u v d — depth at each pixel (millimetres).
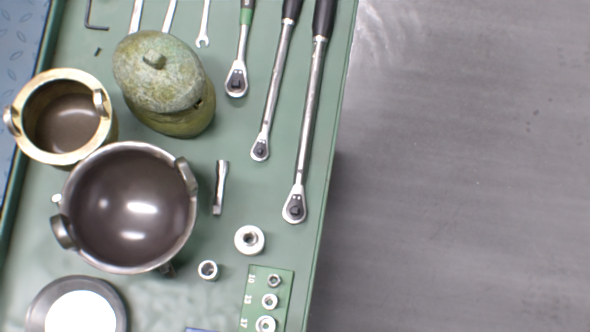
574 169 2145
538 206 2125
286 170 1280
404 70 2196
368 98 2180
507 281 2087
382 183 2135
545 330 2063
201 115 1212
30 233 1259
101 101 1099
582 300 2078
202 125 1231
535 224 2116
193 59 1142
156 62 1098
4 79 1600
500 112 2174
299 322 1235
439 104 2178
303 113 1281
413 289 2082
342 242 2104
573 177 2140
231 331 1232
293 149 1287
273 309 1230
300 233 1261
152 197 1185
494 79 2192
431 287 2083
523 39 2214
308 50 1319
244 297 1234
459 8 2231
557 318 2069
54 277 1246
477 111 2174
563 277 2089
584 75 2195
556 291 2082
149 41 1133
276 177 1278
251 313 1229
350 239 2106
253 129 1293
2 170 1565
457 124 2167
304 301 1241
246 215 1266
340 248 2101
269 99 1285
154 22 1327
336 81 1309
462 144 2156
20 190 1269
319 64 1292
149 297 1241
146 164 1166
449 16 2226
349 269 2091
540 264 2096
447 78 2192
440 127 2165
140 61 1123
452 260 2097
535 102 2180
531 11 2230
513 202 2127
